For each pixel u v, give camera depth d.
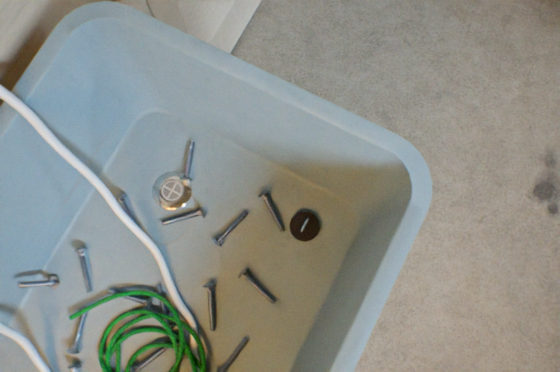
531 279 1.427
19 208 0.718
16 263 0.770
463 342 1.390
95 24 0.671
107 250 0.851
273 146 0.807
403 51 1.586
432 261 1.440
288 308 0.828
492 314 1.406
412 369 1.375
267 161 0.882
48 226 0.804
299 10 1.620
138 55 0.737
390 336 1.395
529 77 1.564
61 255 0.850
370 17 1.613
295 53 1.587
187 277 0.840
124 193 0.873
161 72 0.754
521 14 1.612
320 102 0.633
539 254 1.443
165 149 0.890
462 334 1.395
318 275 0.840
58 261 0.848
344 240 0.853
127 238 0.855
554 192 1.483
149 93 0.855
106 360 0.797
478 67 1.572
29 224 0.756
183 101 0.823
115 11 0.663
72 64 0.684
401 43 1.592
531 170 1.498
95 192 0.874
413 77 1.566
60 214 0.820
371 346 1.389
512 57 1.579
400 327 1.400
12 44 0.701
